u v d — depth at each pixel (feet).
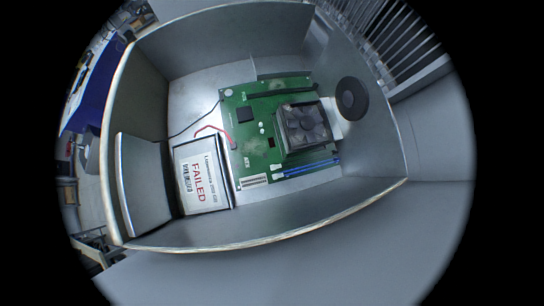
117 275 0.203
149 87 0.658
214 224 0.544
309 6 0.507
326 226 0.557
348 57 0.529
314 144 0.731
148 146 0.593
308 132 0.763
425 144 0.434
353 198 0.439
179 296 0.220
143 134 0.610
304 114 0.774
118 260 2.356
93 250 0.747
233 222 0.536
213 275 0.348
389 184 0.409
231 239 0.368
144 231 0.412
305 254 0.397
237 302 0.222
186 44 0.648
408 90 0.397
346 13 0.512
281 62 1.021
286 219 0.450
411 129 0.522
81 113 1.486
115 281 0.164
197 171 0.806
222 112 0.915
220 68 0.983
